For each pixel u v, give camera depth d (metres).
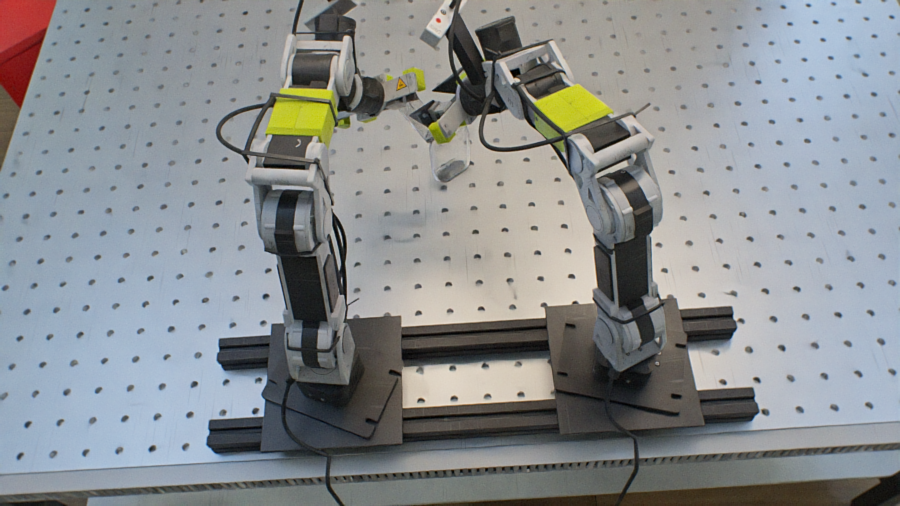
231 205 1.375
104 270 1.318
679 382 1.099
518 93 0.946
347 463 1.124
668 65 1.493
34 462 1.147
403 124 1.451
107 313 1.274
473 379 1.178
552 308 1.182
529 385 1.168
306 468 1.124
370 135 1.442
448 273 1.278
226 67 1.556
